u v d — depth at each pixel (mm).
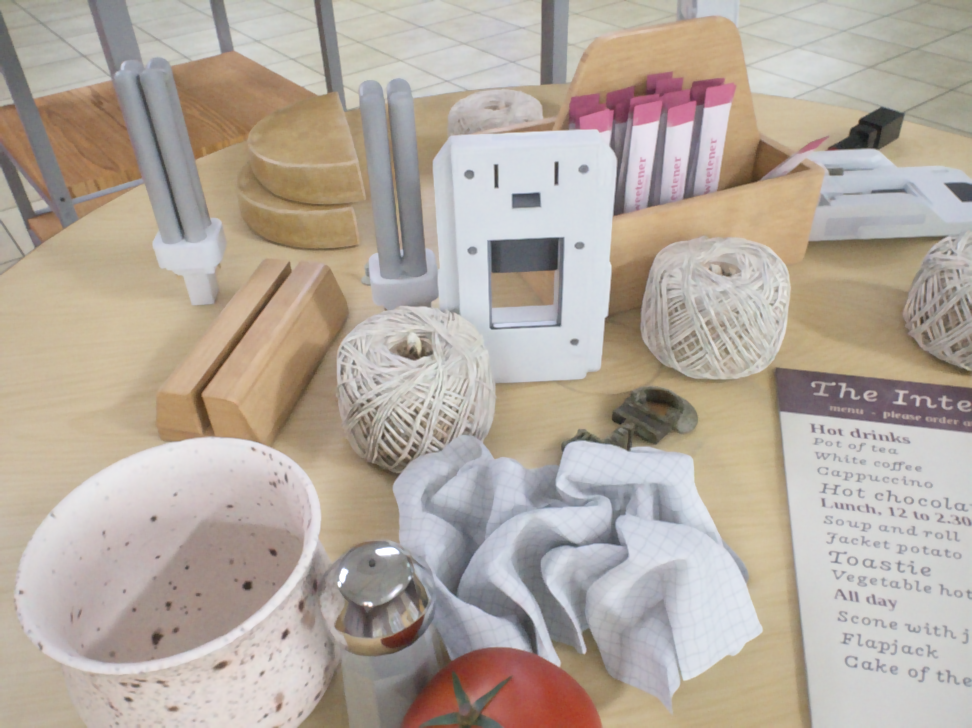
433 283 427
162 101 412
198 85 1556
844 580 322
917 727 275
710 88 429
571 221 368
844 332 455
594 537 290
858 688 287
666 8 3548
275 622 240
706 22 448
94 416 415
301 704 260
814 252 522
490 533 317
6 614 323
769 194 466
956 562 328
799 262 513
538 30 3347
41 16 3695
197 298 488
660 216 442
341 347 375
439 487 342
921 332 429
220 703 239
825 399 407
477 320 399
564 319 401
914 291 434
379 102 368
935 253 426
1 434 406
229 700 240
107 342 465
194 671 228
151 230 567
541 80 977
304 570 241
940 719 277
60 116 1450
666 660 273
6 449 398
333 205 526
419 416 348
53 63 3172
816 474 367
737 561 310
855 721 278
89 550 273
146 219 579
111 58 654
